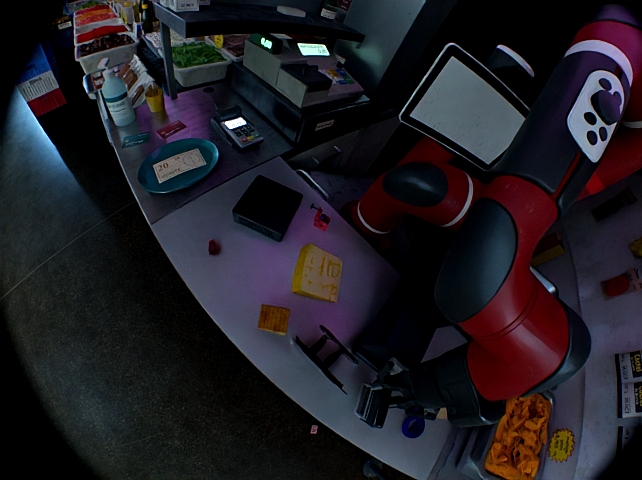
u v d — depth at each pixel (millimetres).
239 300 374
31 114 792
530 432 308
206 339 940
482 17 1484
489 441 311
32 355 382
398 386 277
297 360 359
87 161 1004
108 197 1003
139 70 503
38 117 638
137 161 404
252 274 410
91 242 840
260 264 427
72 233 787
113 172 1086
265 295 400
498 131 330
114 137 398
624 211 545
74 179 905
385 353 349
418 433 345
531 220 122
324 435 892
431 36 727
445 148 383
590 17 100
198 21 279
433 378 224
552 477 216
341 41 755
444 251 1596
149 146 437
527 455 270
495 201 142
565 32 1061
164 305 921
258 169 545
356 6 620
